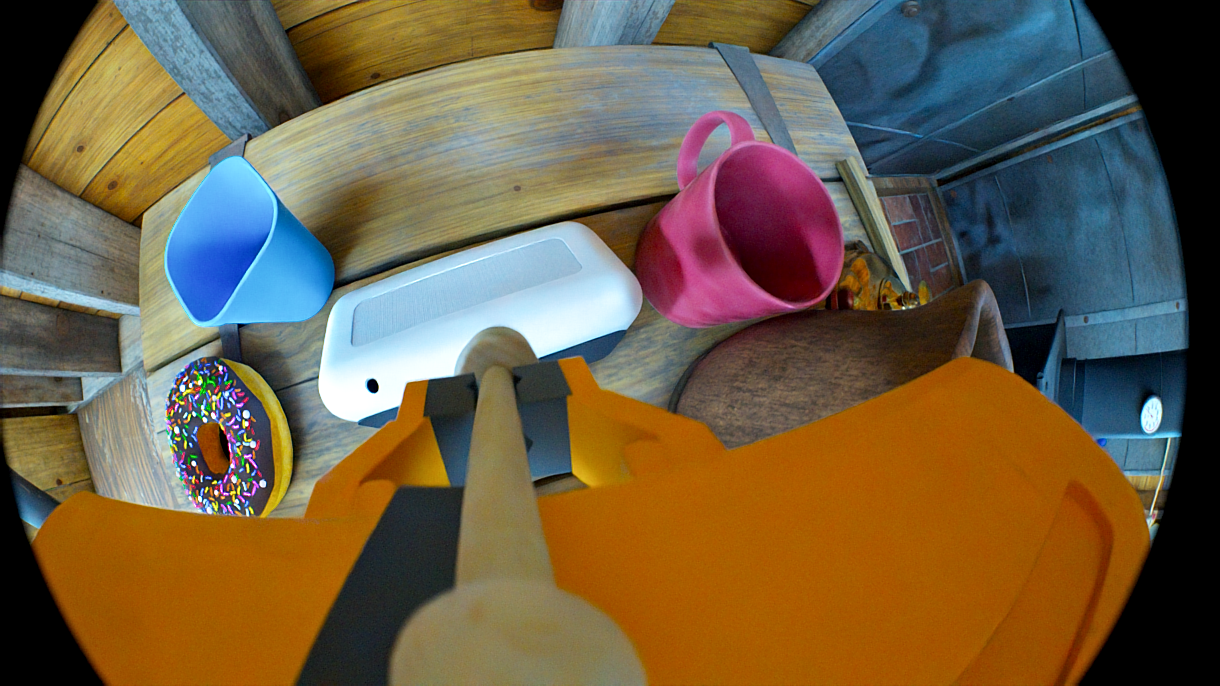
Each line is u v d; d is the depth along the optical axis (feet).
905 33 0.798
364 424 0.516
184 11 0.205
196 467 0.443
